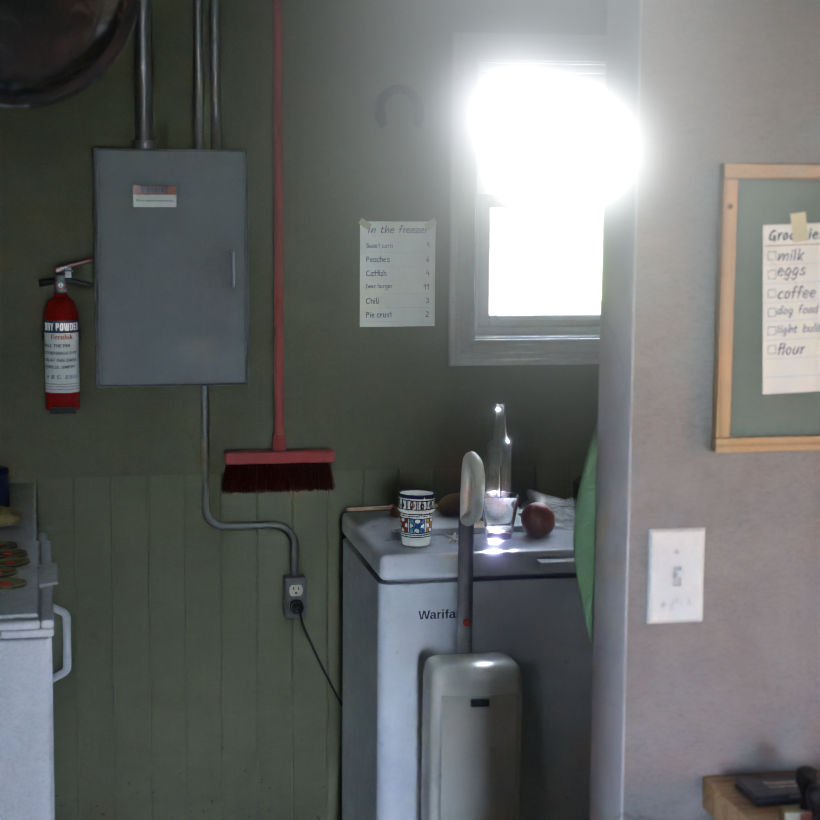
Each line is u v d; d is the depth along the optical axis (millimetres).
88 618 4472
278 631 4573
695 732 2219
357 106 4439
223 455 4486
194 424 4461
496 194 4606
